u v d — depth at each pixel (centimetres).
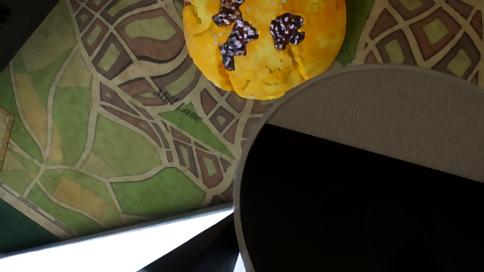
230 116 25.4
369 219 11.9
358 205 12.1
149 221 30.2
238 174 12.7
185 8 21.6
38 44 26.7
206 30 21.1
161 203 29.6
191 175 27.9
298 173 12.8
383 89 14.8
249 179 12.6
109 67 26.1
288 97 14.5
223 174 27.3
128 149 28.4
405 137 13.5
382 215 11.9
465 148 13.3
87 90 27.2
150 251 30.3
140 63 25.5
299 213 12.0
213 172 27.4
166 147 27.5
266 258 11.2
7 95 29.2
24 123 29.9
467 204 12.1
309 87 14.8
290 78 21.5
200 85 25.1
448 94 14.6
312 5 19.2
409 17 20.6
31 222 34.3
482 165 12.9
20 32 24.7
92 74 26.6
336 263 11.1
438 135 13.6
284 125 13.8
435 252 10.2
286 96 14.5
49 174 31.3
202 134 26.4
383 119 14.0
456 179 12.6
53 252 33.3
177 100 25.9
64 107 28.3
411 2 20.3
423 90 14.7
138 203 30.2
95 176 30.1
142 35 24.7
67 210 32.4
